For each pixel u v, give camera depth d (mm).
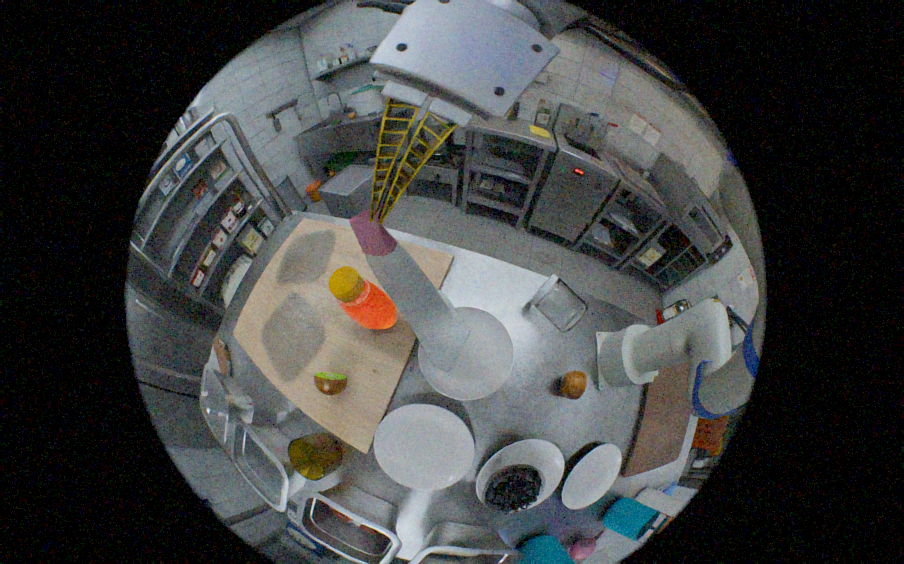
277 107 803
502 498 170
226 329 323
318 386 231
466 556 120
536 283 385
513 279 388
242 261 1236
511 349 310
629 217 1087
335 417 254
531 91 858
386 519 145
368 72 907
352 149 1324
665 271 1255
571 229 1313
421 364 299
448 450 247
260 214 1436
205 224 749
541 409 278
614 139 852
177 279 522
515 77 53
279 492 128
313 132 1139
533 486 179
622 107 534
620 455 193
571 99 759
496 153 1318
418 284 237
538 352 323
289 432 240
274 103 726
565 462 226
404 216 1684
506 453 239
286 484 123
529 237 1583
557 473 208
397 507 194
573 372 268
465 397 277
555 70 573
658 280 1197
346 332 321
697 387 60
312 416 250
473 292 375
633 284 1396
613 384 269
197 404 444
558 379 300
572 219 1229
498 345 322
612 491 158
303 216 494
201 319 722
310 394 267
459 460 237
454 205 1730
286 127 1114
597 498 151
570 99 764
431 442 253
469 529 158
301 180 1795
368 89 876
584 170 856
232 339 312
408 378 306
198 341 597
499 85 59
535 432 261
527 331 341
